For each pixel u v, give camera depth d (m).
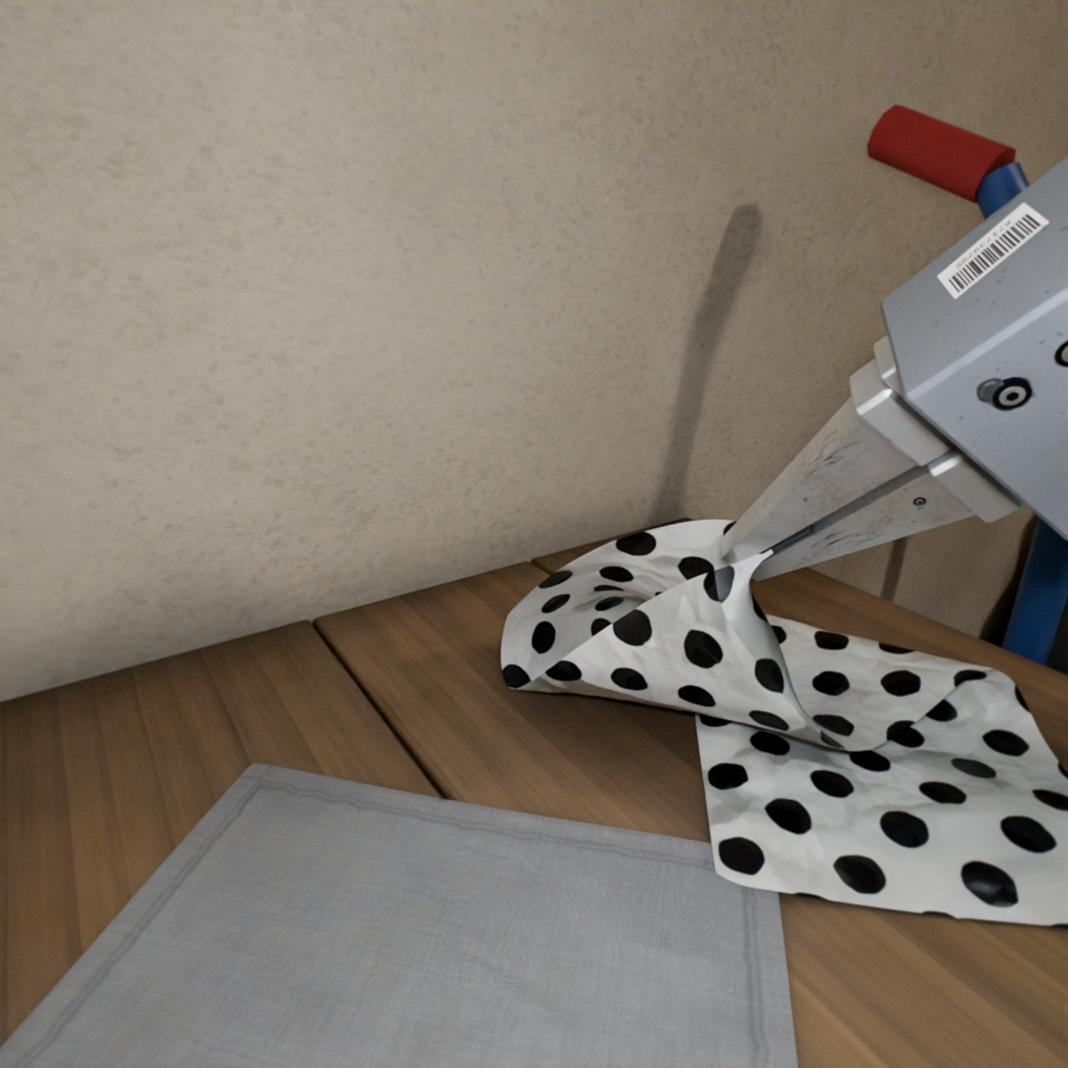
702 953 0.218
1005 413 0.180
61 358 0.310
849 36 0.506
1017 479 0.194
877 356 0.204
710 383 0.539
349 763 0.299
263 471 0.374
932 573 0.852
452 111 0.369
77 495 0.330
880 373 0.199
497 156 0.390
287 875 0.244
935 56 0.563
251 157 0.326
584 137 0.416
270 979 0.209
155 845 0.258
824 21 0.489
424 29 0.350
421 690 0.349
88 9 0.280
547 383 0.456
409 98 0.356
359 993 0.206
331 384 0.379
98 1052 0.190
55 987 0.207
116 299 0.315
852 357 0.628
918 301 0.200
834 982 0.212
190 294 0.330
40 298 0.300
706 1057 0.190
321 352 0.371
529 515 0.482
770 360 0.569
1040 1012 0.204
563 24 0.388
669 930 0.225
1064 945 0.223
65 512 0.330
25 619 0.334
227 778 0.290
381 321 0.384
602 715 0.331
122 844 0.258
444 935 0.223
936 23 0.552
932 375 0.179
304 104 0.331
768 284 0.540
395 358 0.395
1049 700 0.342
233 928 0.225
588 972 0.212
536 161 0.404
